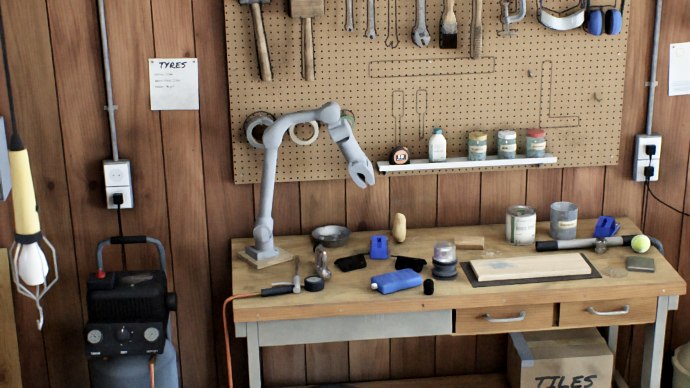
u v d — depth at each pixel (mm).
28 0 3994
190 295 4477
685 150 4475
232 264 4181
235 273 4109
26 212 2243
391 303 3885
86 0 4015
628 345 4717
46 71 4092
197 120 4219
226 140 4259
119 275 4179
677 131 4442
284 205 4380
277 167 4292
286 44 4123
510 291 3941
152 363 4017
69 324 4467
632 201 4533
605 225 4335
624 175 4488
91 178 4257
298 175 4313
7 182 4147
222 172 4304
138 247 4379
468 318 3993
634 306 4047
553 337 4555
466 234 4408
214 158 4280
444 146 4254
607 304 4032
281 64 4148
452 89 4253
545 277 4031
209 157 4277
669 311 4737
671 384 4872
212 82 4172
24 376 4530
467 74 4238
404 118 4275
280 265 4167
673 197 4545
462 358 4714
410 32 4156
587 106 4335
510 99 4292
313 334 3953
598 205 4524
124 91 4150
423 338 4660
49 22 4030
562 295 3945
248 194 4348
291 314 3860
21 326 4449
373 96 4230
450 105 4275
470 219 4486
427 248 4290
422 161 4315
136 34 4078
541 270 4041
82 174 4248
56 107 4145
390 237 4391
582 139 4383
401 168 4245
